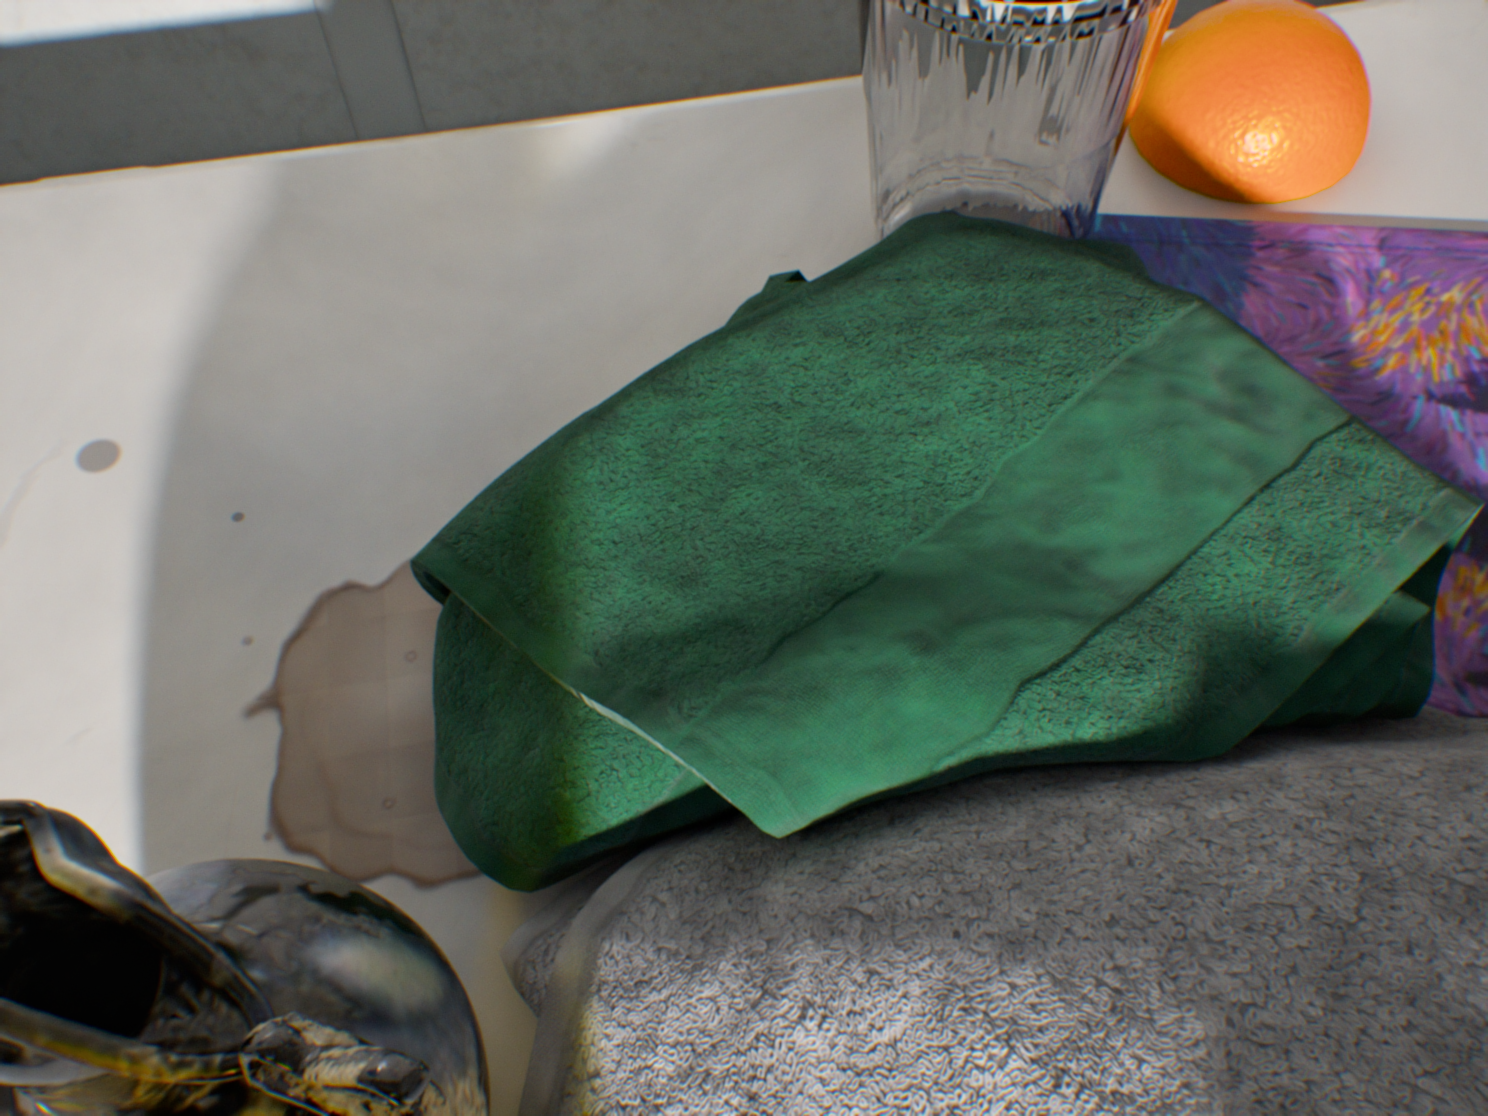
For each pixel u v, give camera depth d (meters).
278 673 0.387
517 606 0.341
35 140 0.659
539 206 0.480
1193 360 0.343
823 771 0.292
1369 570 0.326
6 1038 0.184
